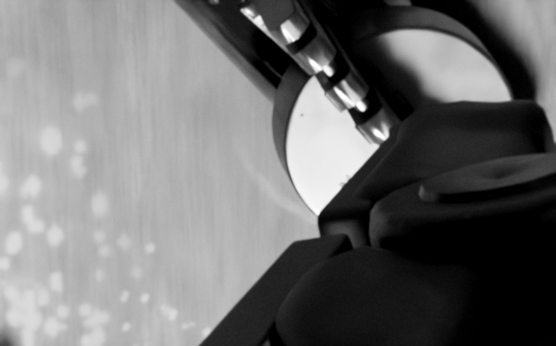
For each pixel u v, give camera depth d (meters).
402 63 0.228
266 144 0.281
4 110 0.270
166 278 0.289
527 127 0.118
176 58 0.271
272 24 0.207
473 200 0.087
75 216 0.280
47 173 0.276
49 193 0.278
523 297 0.084
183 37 0.270
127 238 0.284
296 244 0.090
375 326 0.073
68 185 0.278
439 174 0.097
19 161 0.274
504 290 0.084
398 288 0.079
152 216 0.283
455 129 0.115
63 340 0.291
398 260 0.084
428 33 0.227
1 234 0.279
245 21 0.236
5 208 0.277
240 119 0.278
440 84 0.231
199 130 0.277
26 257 0.282
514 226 0.084
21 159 0.274
